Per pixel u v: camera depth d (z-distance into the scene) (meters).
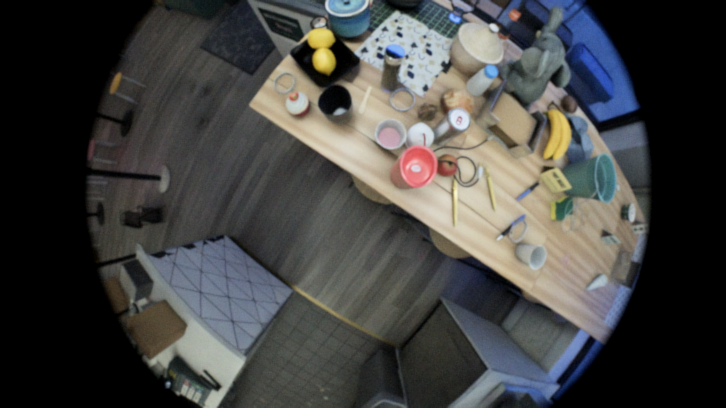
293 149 1.601
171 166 1.601
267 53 1.633
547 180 0.514
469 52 0.442
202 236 1.574
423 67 0.539
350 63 0.527
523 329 1.283
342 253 1.570
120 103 1.645
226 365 0.642
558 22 0.303
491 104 0.459
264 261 1.567
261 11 0.918
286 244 1.573
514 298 1.546
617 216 0.521
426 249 1.570
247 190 1.590
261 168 1.596
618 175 0.528
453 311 1.304
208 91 1.628
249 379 1.510
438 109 0.536
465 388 0.694
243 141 1.606
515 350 1.038
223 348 0.647
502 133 0.496
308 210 1.583
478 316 1.516
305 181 1.591
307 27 0.911
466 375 0.758
